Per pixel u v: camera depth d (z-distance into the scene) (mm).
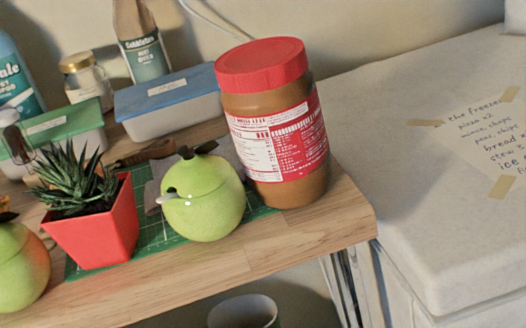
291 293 1443
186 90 890
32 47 1051
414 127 865
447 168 758
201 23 1099
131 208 657
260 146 607
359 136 881
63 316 601
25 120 947
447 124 850
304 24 1145
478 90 914
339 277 723
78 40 1063
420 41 1218
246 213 668
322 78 1205
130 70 1017
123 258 638
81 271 649
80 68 977
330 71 1202
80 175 604
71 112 928
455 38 1106
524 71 931
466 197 699
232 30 1118
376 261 791
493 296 626
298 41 610
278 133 595
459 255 620
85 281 637
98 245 624
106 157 888
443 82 965
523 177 705
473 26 1230
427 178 750
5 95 972
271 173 621
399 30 1196
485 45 1048
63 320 600
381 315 880
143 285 609
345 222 626
